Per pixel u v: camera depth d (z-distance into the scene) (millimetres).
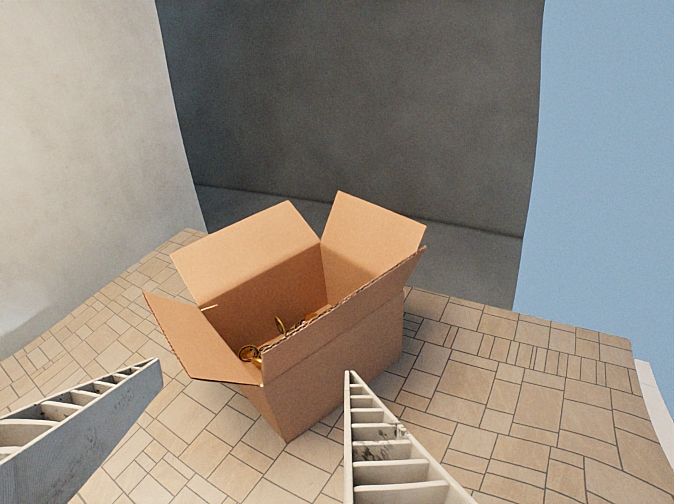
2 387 606
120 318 786
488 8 1637
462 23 1769
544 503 369
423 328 694
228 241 627
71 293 972
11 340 815
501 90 1892
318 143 2767
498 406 519
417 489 75
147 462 472
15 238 787
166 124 1192
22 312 831
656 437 416
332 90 2457
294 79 2545
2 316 788
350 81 2353
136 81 1021
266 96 2747
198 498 425
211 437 520
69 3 778
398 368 619
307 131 2753
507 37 1683
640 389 478
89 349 696
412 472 87
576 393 501
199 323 497
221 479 455
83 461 95
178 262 579
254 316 648
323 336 438
